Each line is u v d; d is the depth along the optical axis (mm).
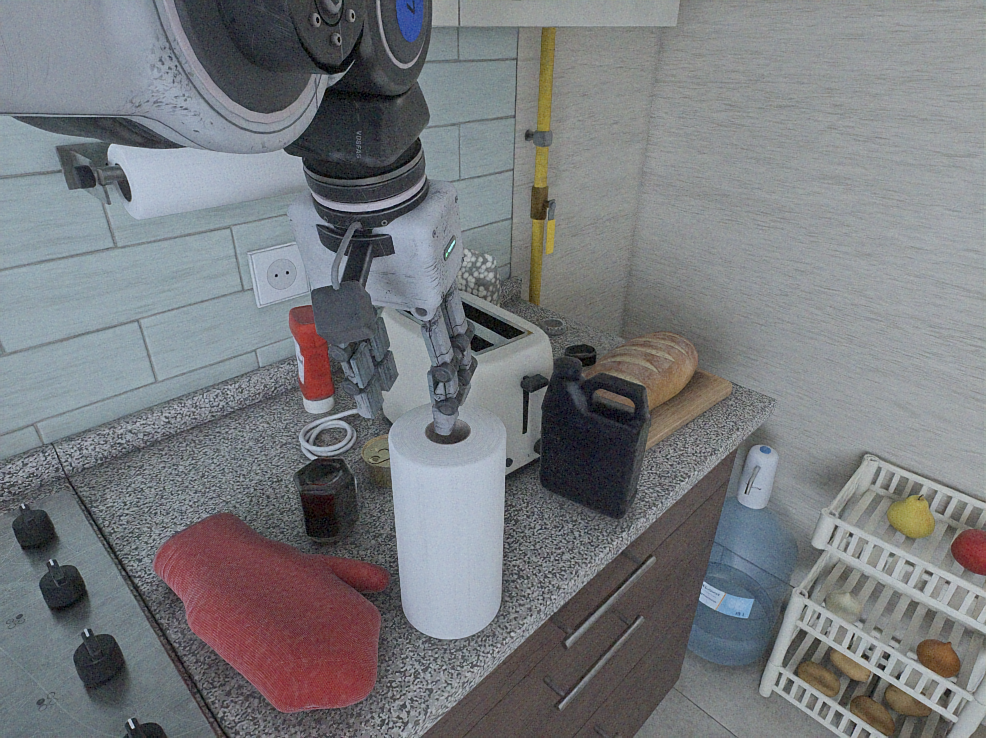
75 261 783
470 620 626
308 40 169
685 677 1578
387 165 305
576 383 750
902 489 1438
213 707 574
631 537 789
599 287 1684
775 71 1329
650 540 962
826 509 1270
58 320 793
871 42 1197
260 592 621
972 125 1135
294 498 818
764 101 1364
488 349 788
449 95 1099
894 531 1333
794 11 1269
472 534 569
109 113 157
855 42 1215
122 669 599
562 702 819
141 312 860
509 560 730
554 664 859
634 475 761
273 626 582
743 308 1560
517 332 847
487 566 604
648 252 1700
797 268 1433
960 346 1262
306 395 963
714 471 1072
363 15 192
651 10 892
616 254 1685
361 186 304
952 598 1183
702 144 1493
